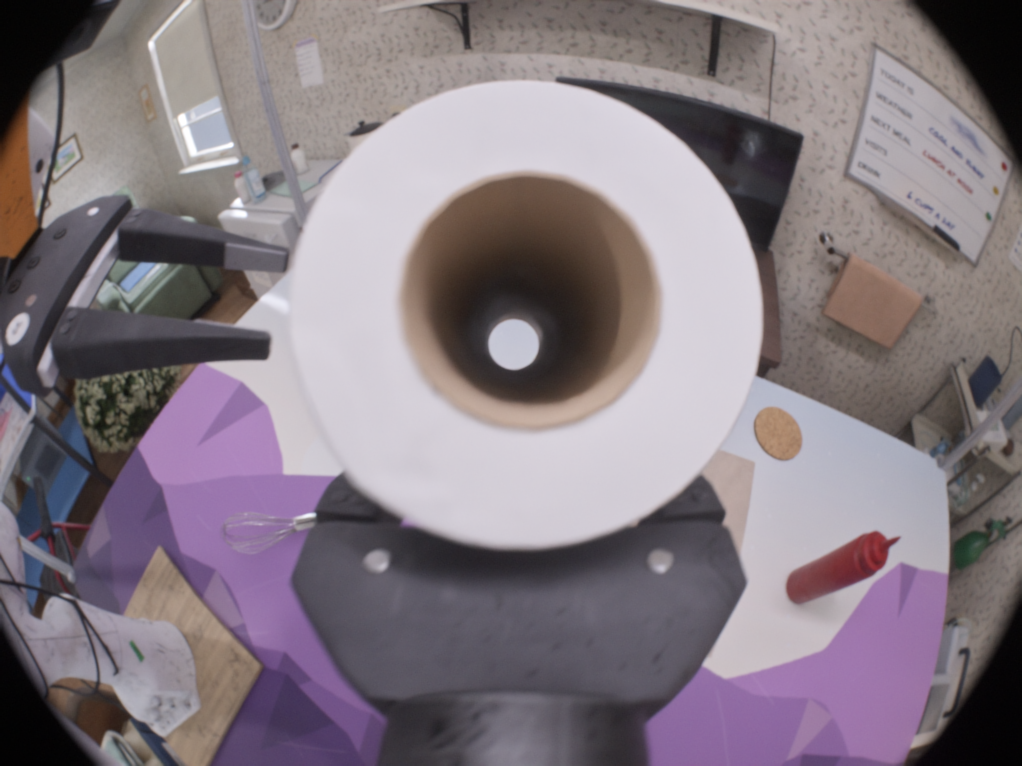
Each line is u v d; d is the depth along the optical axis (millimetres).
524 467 65
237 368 684
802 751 228
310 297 63
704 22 535
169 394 1405
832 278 838
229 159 1609
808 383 1134
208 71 1131
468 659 58
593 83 655
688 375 64
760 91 602
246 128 1390
